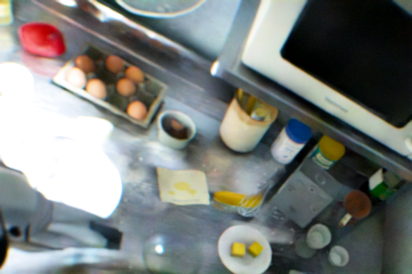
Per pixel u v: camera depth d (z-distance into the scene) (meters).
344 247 1.300
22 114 0.922
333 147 1.252
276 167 1.266
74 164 0.910
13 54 0.959
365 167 1.439
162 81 1.154
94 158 0.900
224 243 1.066
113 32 1.084
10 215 0.463
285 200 1.171
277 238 1.174
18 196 0.468
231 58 0.706
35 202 0.489
